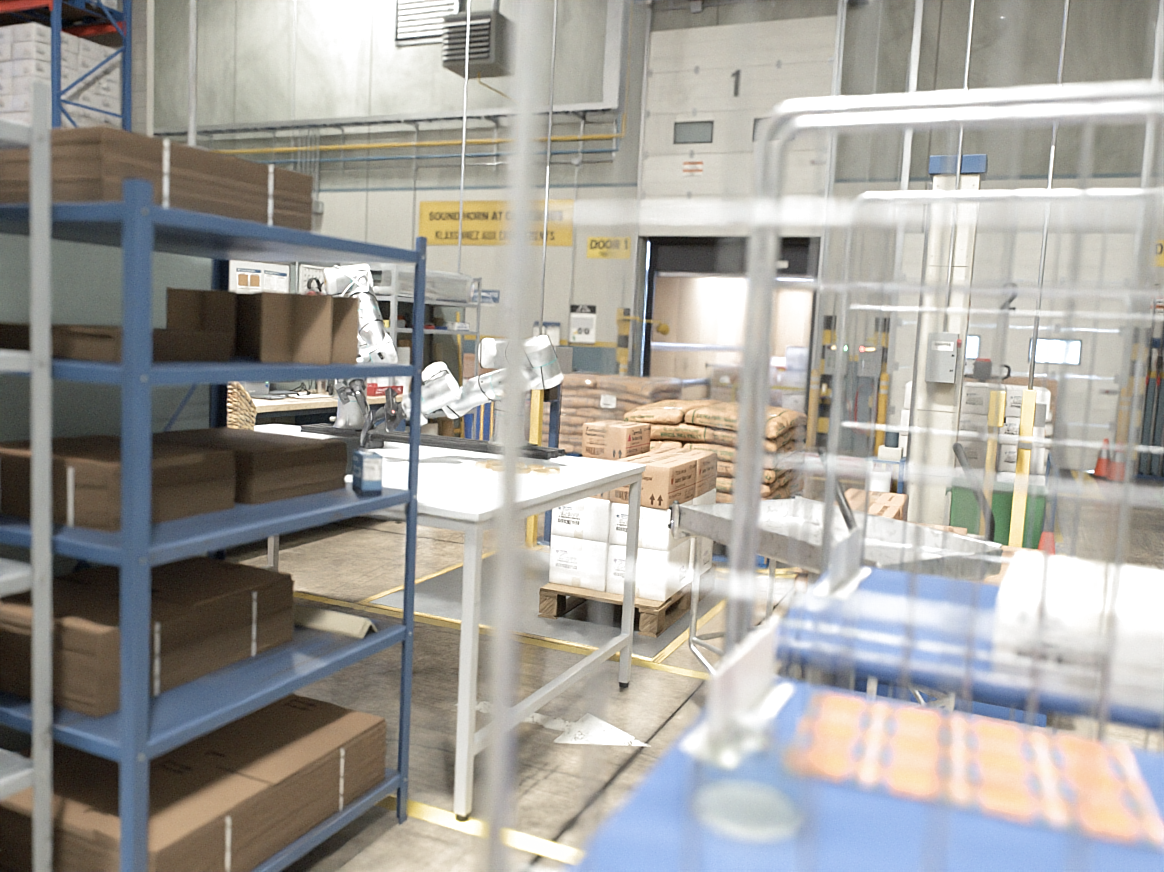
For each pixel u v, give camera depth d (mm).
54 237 2265
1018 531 4776
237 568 2484
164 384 1801
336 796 2437
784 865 863
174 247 2402
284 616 2441
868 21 593
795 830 926
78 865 2000
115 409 2590
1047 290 1182
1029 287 1189
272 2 16628
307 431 4242
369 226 16099
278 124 16259
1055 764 1097
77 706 1965
